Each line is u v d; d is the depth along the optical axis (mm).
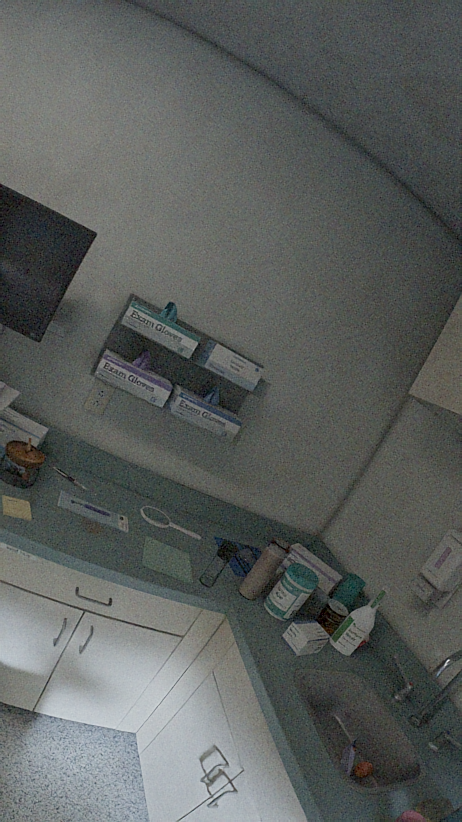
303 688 954
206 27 1002
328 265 1437
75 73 1016
